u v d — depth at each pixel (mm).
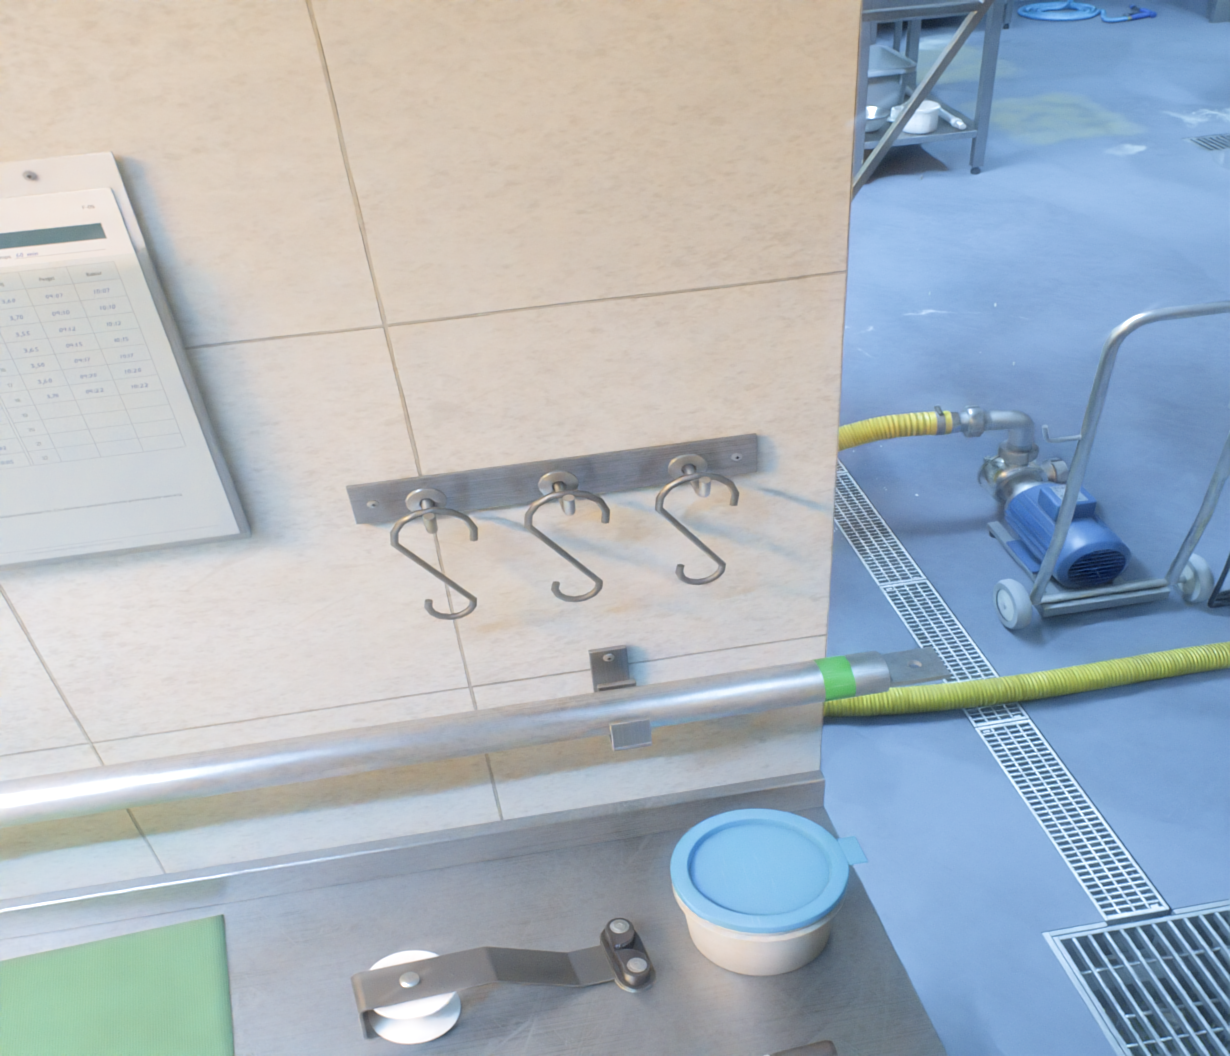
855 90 791
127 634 987
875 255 4392
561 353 883
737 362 914
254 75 722
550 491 953
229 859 1197
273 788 1140
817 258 867
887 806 2317
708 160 805
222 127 738
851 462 3293
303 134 749
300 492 924
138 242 770
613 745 1051
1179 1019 1943
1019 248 4380
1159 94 5731
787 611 1100
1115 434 3343
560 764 1188
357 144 759
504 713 1038
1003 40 6618
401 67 733
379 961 1090
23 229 752
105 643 990
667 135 789
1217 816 2260
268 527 941
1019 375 3633
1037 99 5759
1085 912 2105
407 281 825
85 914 1188
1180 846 2208
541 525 986
